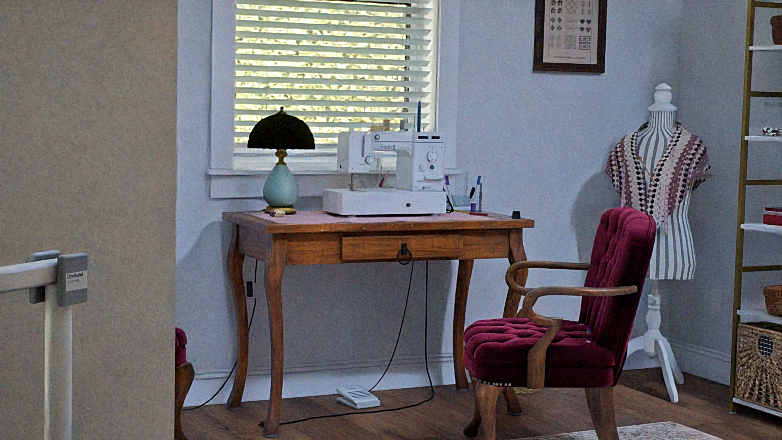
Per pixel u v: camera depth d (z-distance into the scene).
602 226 4.556
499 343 4.148
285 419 4.894
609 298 4.117
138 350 1.422
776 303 4.969
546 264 4.666
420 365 5.497
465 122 5.504
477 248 4.928
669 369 5.380
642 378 5.786
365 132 4.903
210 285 5.076
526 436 4.727
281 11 5.134
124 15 1.383
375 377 5.409
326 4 5.224
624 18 5.808
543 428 4.849
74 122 1.370
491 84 5.543
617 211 4.434
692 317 5.912
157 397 1.436
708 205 5.799
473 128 5.524
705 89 5.804
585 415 5.069
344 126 5.327
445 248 4.851
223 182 5.044
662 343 5.448
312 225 4.601
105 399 1.411
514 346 4.113
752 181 5.103
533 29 5.609
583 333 4.300
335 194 4.882
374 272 5.380
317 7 5.233
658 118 5.398
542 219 5.714
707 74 5.790
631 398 5.384
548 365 4.100
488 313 5.637
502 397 5.344
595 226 5.840
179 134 4.969
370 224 4.693
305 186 5.194
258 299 5.168
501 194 5.612
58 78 1.359
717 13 5.725
